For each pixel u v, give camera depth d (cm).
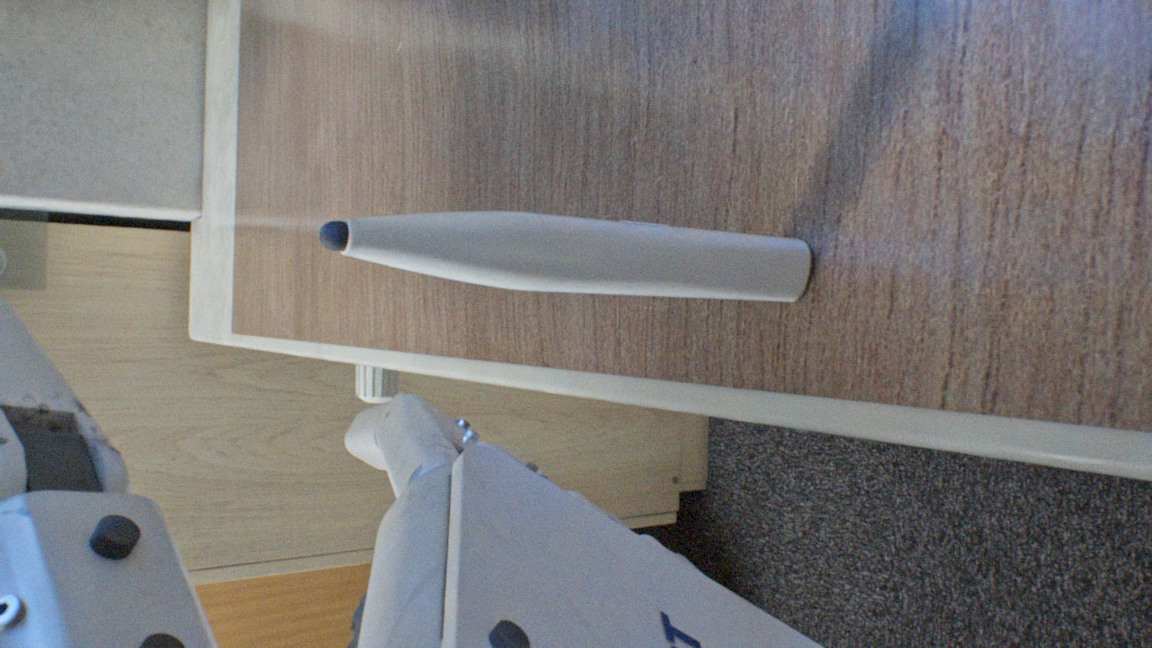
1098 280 24.3
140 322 108.5
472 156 52.4
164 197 102.3
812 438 139.2
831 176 31.6
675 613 13.0
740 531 150.9
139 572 8.7
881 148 30.0
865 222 30.4
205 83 104.5
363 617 12.2
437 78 56.2
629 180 40.7
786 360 33.0
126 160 100.2
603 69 42.4
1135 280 23.6
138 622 8.2
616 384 41.3
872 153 30.2
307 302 74.3
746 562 149.6
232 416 114.4
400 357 60.0
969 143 27.4
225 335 94.6
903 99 29.3
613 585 12.5
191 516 111.9
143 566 8.8
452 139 54.4
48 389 10.9
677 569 14.2
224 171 96.4
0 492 9.0
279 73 81.6
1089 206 24.6
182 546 111.4
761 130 34.3
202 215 103.6
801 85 32.8
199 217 107.4
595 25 43.0
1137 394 23.5
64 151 96.9
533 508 12.8
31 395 10.5
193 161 103.9
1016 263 26.2
